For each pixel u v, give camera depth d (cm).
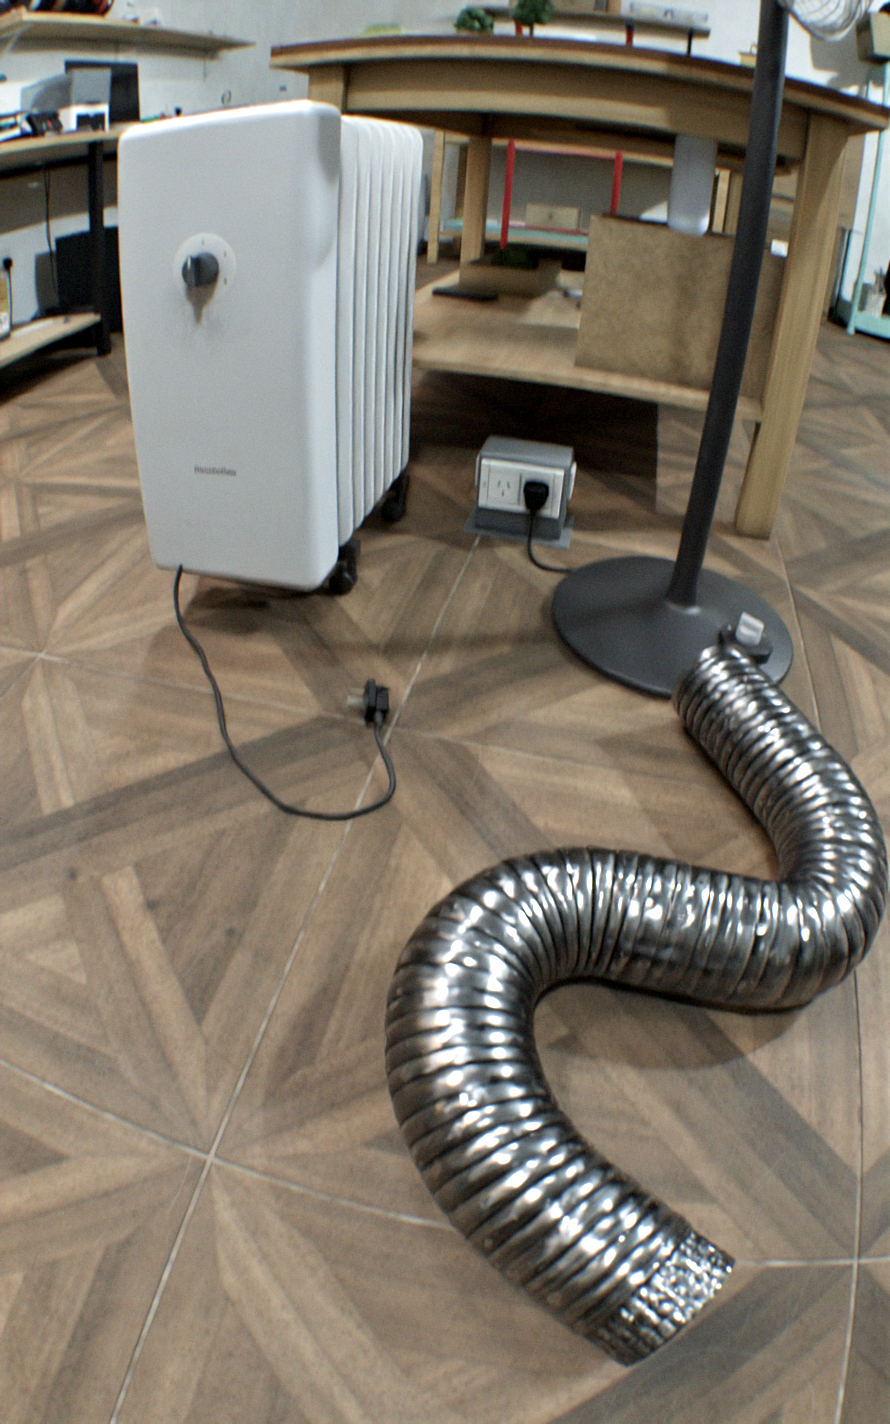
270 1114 49.0
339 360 78.8
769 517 120.3
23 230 199.5
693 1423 31.2
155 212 60.2
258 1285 38.5
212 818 70.2
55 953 56.6
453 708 84.5
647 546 116.7
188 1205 42.4
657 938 53.4
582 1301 33.2
